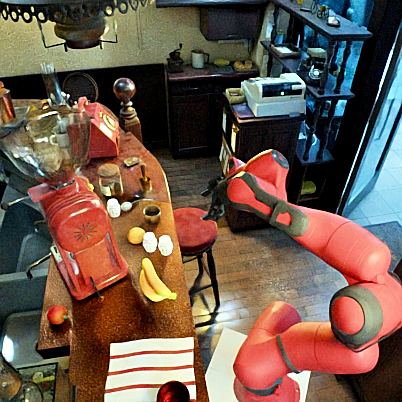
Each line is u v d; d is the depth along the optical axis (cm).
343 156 236.7
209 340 215.1
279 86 208.7
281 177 93.2
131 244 138.7
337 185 254.8
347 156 237.5
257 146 228.7
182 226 192.3
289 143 231.4
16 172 202.6
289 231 77.3
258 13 272.5
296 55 253.4
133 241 137.5
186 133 335.8
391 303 63.7
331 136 313.3
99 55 297.7
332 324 65.8
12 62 285.3
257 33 300.0
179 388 94.3
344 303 63.2
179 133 334.2
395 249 270.6
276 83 209.6
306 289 243.7
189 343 108.3
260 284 246.6
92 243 109.8
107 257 118.0
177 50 309.0
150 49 303.5
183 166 350.2
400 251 269.0
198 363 103.8
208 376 116.4
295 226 76.3
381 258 66.8
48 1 75.0
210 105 320.4
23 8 75.6
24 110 219.4
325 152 248.1
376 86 204.1
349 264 69.3
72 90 215.3
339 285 246.2
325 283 247.5
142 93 328.4
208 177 337.4
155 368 102.3
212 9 263.7
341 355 68.7
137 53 303.5
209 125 334.4
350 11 252.4
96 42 98.0
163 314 115.9
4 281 149.2
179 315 115.7
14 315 164.1
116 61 304.2
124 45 296.6
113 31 287.1
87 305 117.8
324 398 189.3
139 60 307.9
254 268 257.1
